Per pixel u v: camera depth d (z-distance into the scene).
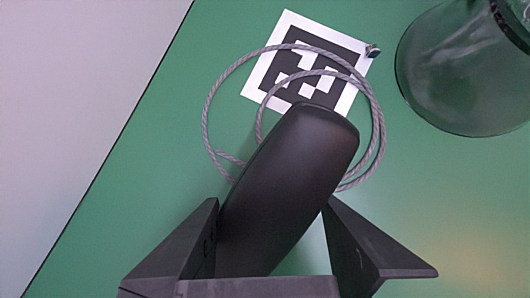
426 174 0.269
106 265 0.257
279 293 0.097
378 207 0.264
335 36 0.292
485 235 0.260
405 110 0.279
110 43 0.218
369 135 0.275
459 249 0.258
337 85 0.284
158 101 0.282
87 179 0.261
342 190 0.264
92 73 0.214
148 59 0.268
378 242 0.127
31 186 0.208
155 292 0.102
